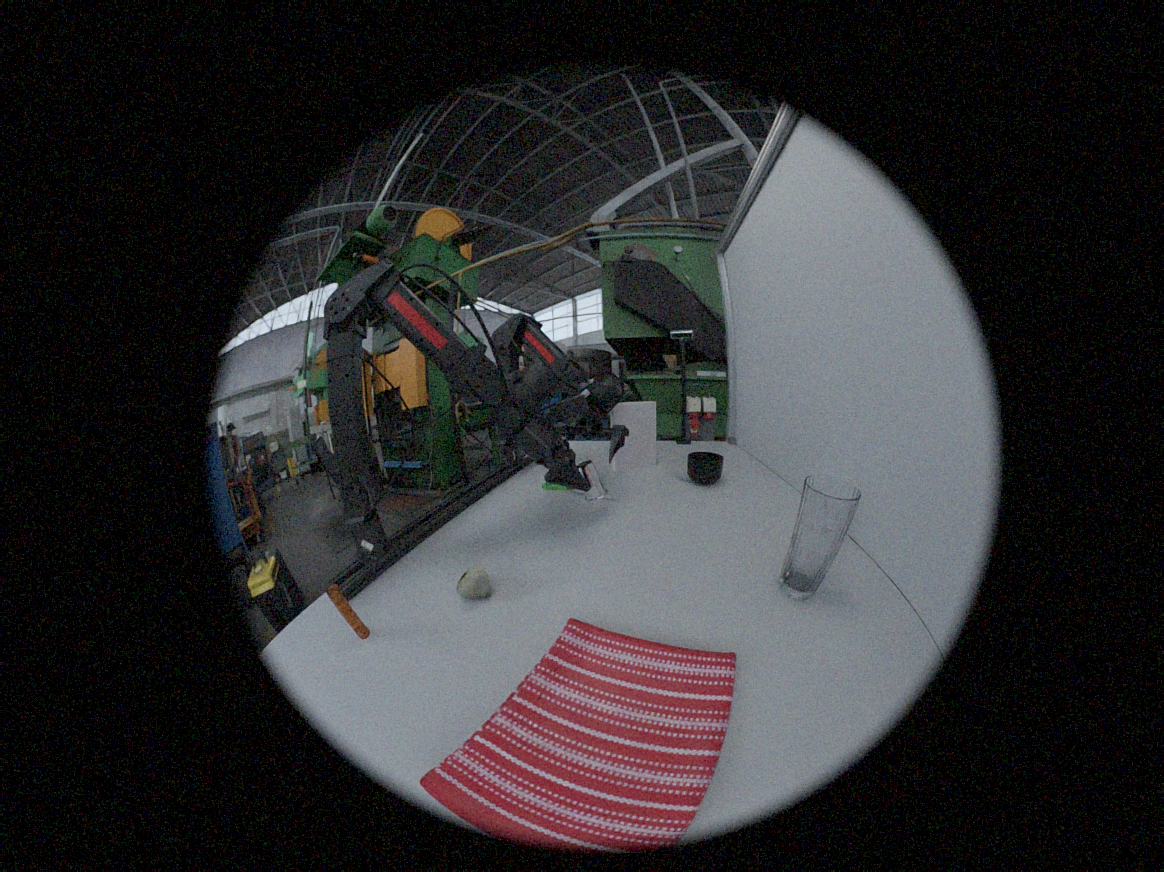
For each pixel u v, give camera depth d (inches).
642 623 8.31
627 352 76.62
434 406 87.15
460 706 3.97
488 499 20.46
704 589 9.72
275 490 72.26
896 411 6.39
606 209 60.32
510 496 21.11
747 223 17.42
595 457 32.58
